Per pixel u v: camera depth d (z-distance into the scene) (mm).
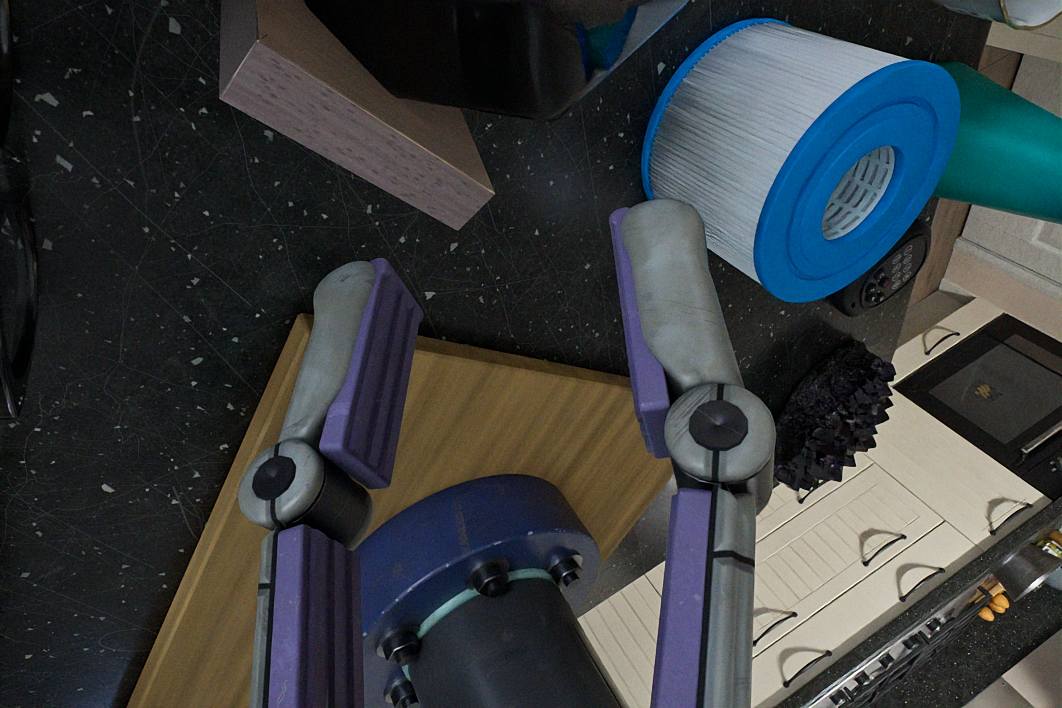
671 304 80
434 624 340
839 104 225
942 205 2295
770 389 511
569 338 356
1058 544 2037
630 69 271
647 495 479
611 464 426
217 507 298
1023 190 321
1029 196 320
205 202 221
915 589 1860
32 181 194
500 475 370
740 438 66
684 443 68
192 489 293
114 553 294
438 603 336
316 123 152
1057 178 308
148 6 182
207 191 219
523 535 337
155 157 206
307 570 75
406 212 261
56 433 246
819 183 243
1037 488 1999
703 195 272
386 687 365
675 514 65
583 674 317
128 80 190
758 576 2019
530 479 382
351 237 256
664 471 469
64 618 303
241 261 240
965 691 2157
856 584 1950
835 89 230
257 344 264
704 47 277
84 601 303
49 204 199
